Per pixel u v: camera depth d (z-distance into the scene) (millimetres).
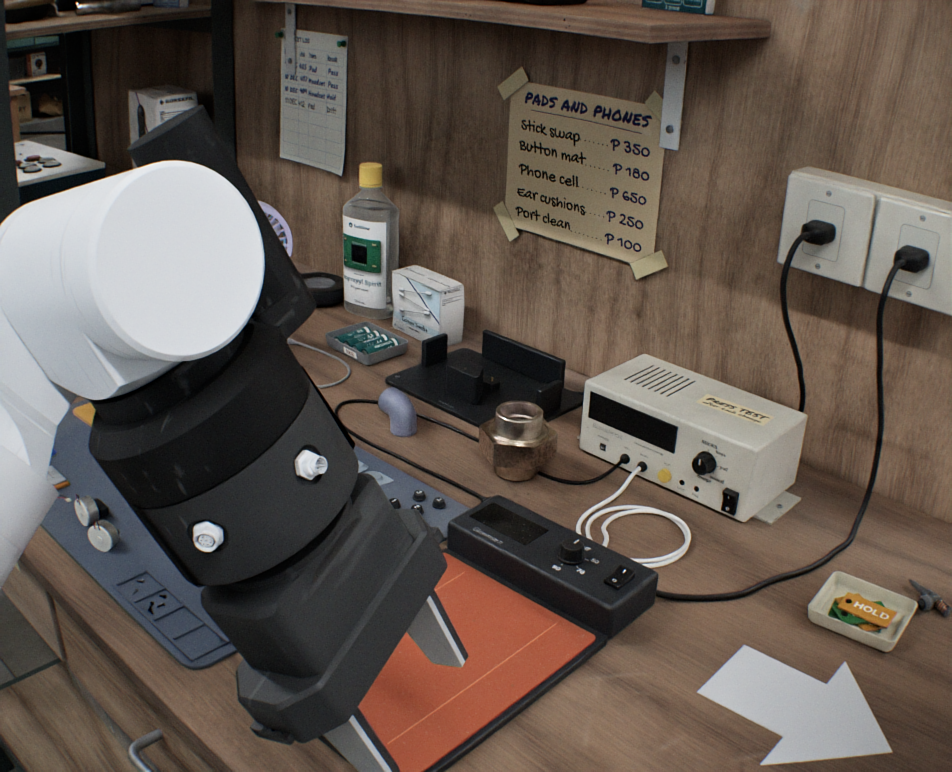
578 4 904
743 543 852
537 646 707
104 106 1804
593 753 625
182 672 676
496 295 1222
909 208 791
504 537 791
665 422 903
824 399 950
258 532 366
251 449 356
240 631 398
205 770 721
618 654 716
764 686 684
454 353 1186
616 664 706
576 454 986
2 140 1233
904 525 881
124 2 1377
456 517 816
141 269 303
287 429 368
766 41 882
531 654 699
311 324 1266
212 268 321
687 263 1017
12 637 1768
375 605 421
